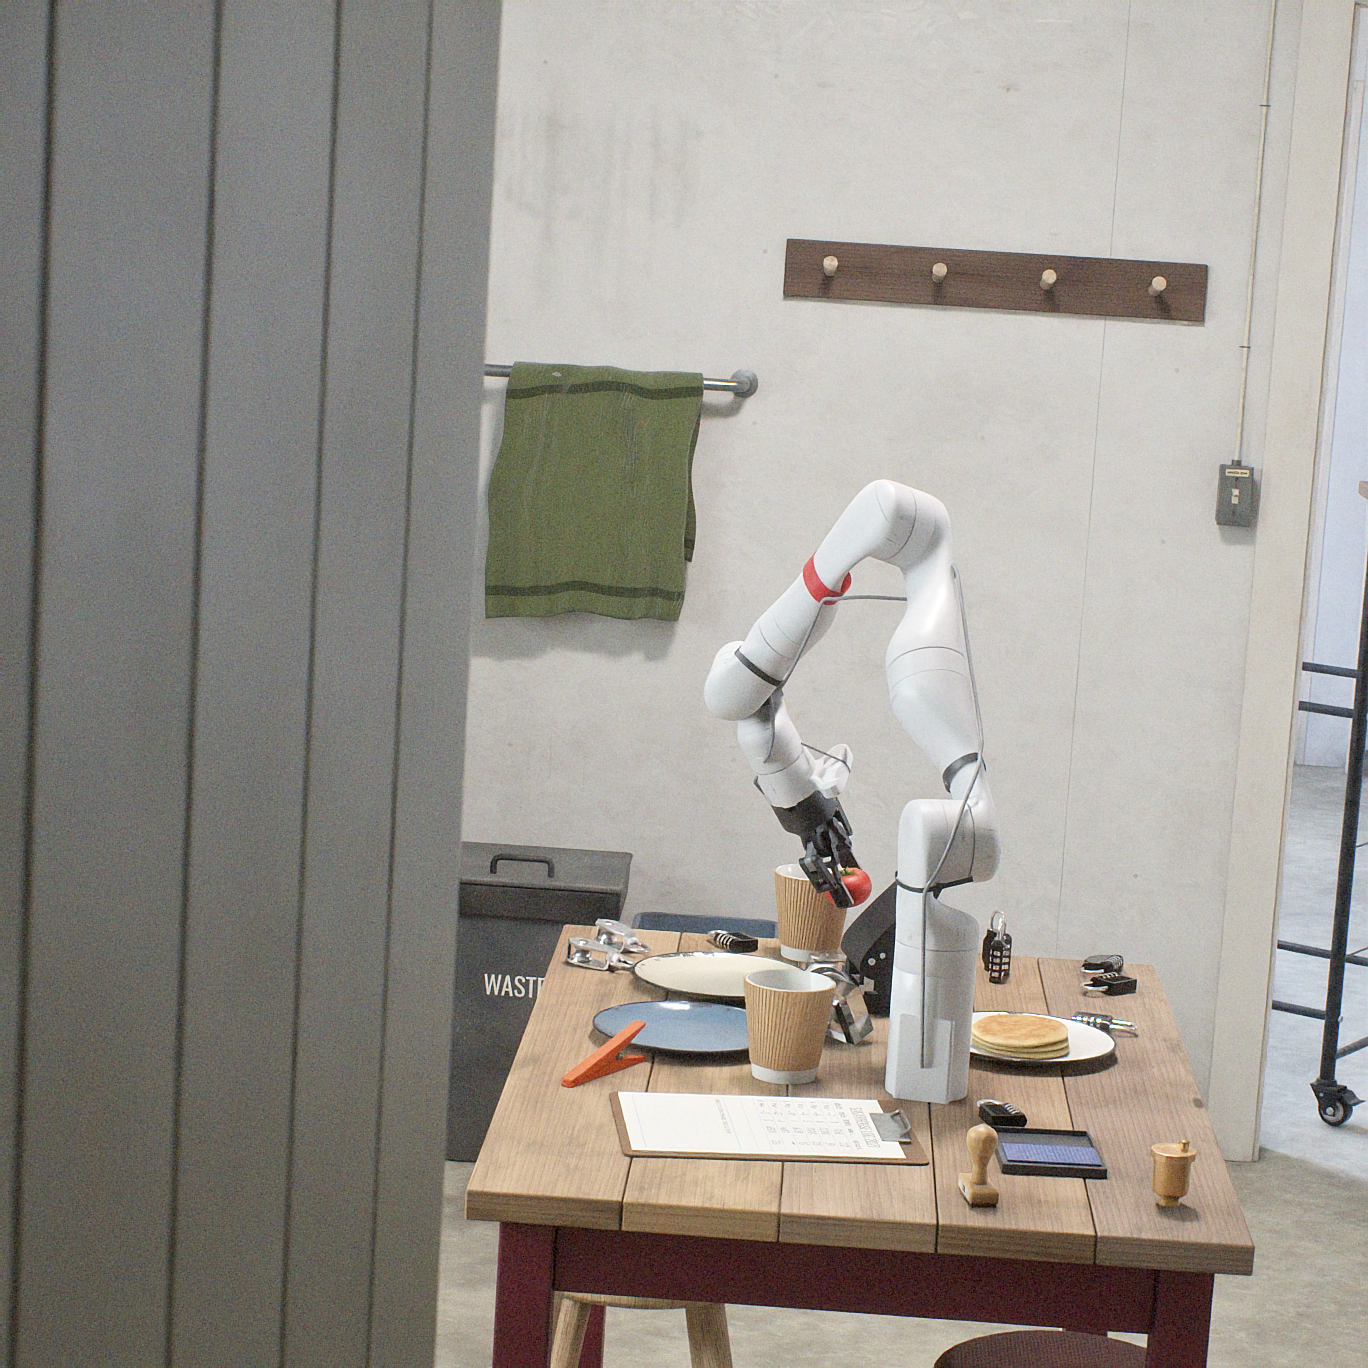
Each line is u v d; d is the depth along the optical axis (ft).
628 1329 17.210
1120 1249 11.131
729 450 20.221
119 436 2.734
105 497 2.708
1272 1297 18.287
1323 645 34.240
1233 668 20.290
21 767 2.543
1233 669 20.291
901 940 12.520
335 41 3.387
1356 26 19.677
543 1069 12.653
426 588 4.090
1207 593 20.227
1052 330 20.027
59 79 2.506
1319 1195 20.140
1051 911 20.568
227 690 3.153
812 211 19.981
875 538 13.081
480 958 19.535
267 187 3.156
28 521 2.514
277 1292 3.567
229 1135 3.298
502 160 20.015
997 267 19.919
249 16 3.042
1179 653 20.290
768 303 20.076
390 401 3.792
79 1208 2.793
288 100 3.211
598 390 19.915
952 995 12.483
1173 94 19.785
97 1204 2.846
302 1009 3.582
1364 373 33.802
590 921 19.432
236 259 3.063
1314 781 33.550
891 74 19.839
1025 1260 11.355
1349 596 34.152
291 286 3.281
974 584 20.280
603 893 19.419
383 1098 4.069
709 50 19.863
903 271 19.947
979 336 20.051
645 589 20.073
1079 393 20.077
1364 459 33.934
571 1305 13.573
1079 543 20.215
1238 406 20.048
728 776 20.527
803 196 19.970
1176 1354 11.321
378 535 3.783
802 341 20.102
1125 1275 11.347
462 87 4.071
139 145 2.727
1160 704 20.343
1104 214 19.909
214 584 3.075
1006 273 19.922
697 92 19.904
